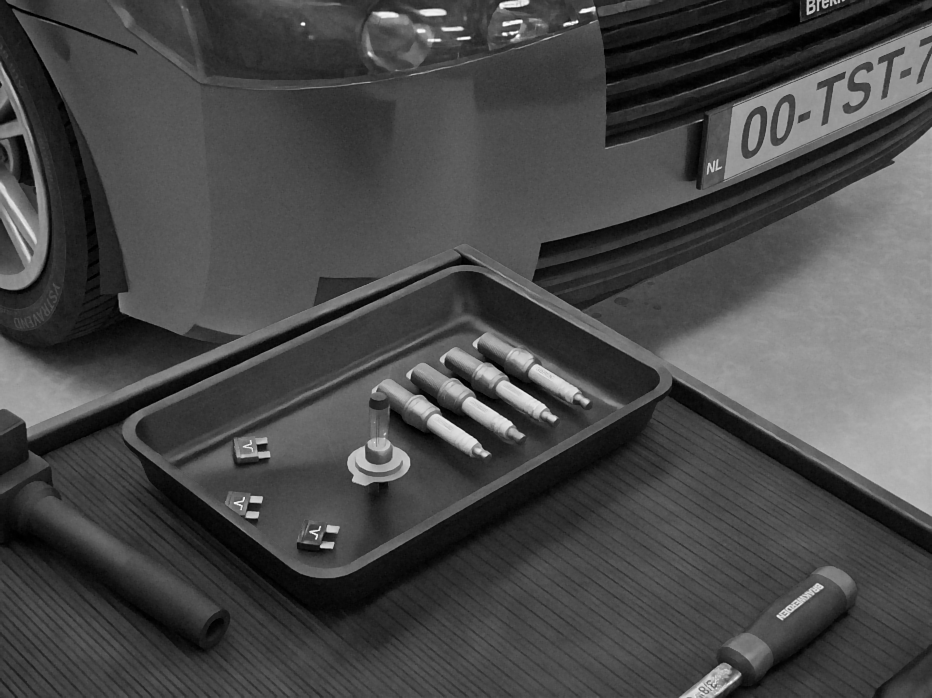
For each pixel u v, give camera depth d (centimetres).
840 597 87.2
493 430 99.0
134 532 92.5
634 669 85.0
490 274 108.5
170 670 84.0
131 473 96.6
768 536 93.7
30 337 256.8
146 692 82.8
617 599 89.2
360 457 94.2
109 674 83.7
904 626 88.1
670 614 88.4
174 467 91.5
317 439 99.1
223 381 98.3
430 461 97.7
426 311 107.9
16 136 244.3
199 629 84.0
